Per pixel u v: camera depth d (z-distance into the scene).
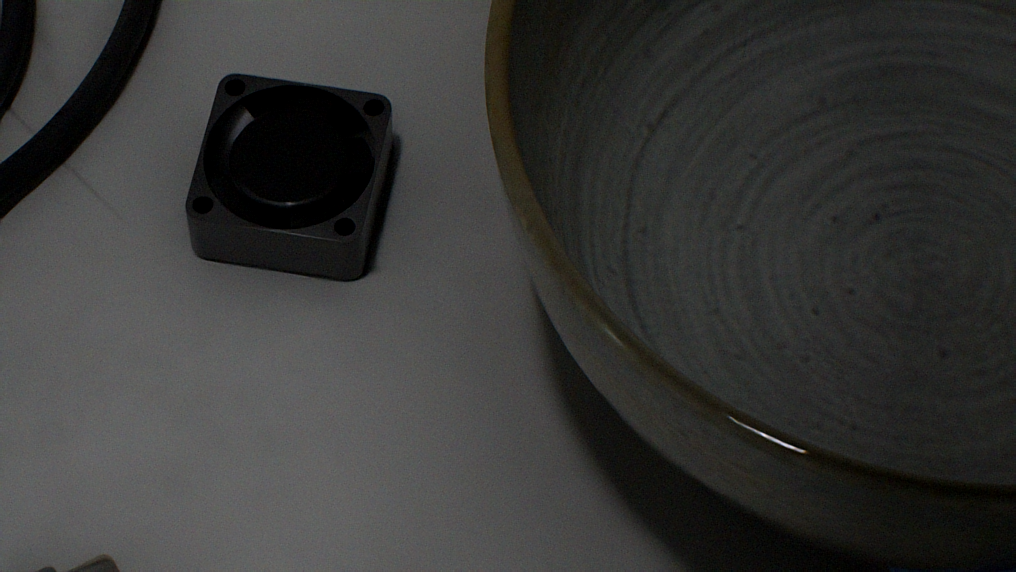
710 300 0.466
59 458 0.475
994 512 0.380
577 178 0.462
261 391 0.478
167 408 0.478
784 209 0.476
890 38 0.488
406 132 0.504
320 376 0.479
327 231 0.478
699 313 0.464
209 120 0.492
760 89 0.485
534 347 0.479
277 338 0.484
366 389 0.477
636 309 0.459
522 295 0.484
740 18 0.485
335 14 0.519
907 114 0.484
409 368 0.479
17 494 0.472
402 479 0.467
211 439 0.474
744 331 0.464
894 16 0.488
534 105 0.448
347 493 0.467
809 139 0.483
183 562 0.463
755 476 0.397
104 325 0.488
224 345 0.484
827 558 0.454
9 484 0.473
